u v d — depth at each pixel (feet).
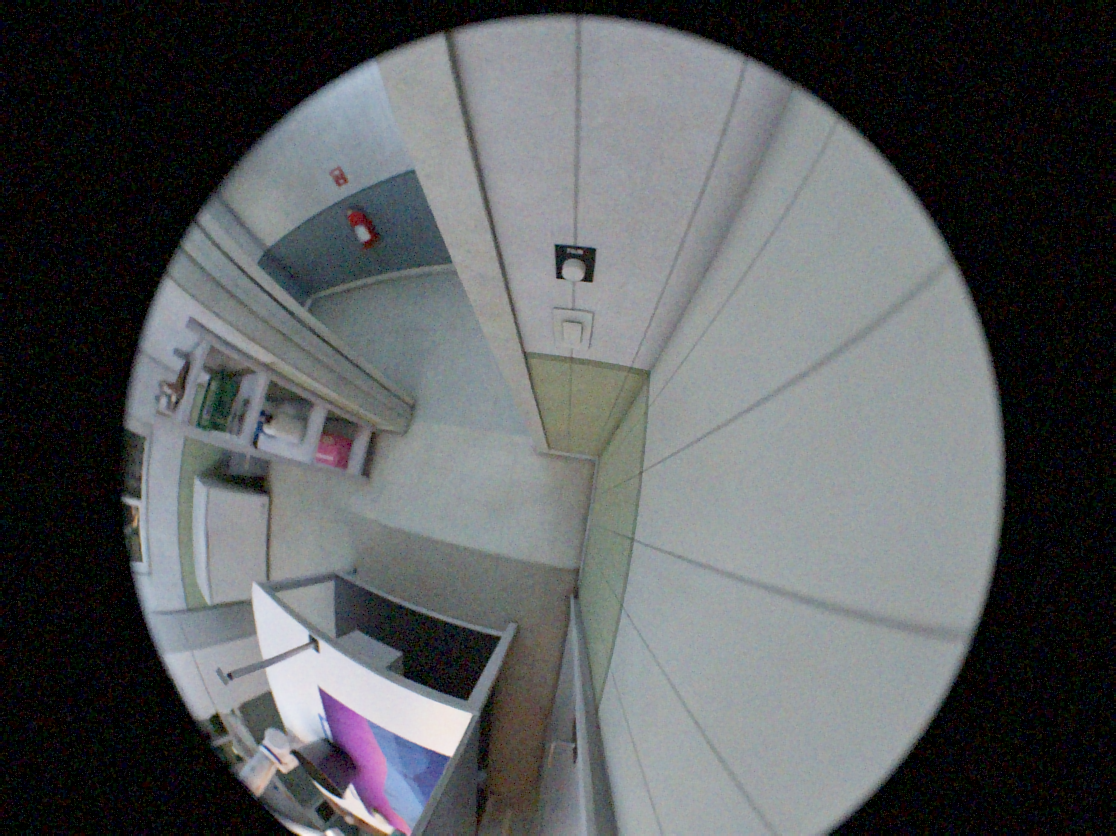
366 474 5.289
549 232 0.886
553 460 5.285
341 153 1.517
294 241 3.375
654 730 0.699
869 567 0.208
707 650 0.607
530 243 0.955
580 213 0.772
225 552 3.126
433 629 4.062
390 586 4.910
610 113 0.326
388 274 5.977
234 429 1.960
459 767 1.283
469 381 5.569
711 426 0.868
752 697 0.361
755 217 0.469
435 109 0.251
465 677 3.916
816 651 0.259
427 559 5.008
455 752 1.401
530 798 3.891
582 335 1.589
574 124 0.386
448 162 0.498
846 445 0.296
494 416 5.436
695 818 0.240
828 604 0.274
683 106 0.230
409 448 5.362
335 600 4.100
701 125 0.280
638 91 0.217
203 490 2.460
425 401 5.520
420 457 5.328
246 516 4.110
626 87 0.210
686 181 0.524
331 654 2.057
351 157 1.778
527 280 1.197
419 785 1.720
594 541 3.809
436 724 1.963
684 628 0.783
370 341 5.853
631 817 0.466
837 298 0.270
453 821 0.894
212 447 3.333
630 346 1.638
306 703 1.859
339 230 3.789
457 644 4.023
